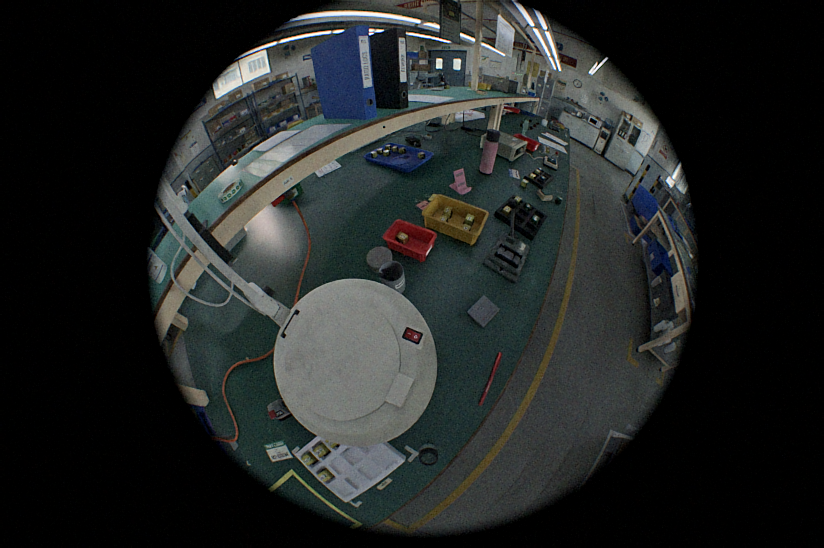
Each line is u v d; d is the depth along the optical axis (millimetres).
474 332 471
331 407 137
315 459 240
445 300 523
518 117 1906
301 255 611
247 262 594
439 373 414
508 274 556
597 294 1289
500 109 1104
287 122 3121
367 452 284
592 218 1886
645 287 1274
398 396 148
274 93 2492
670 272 937
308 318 188
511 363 418
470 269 578
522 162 1020
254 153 438
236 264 588
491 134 707
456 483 605
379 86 483
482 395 373
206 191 341
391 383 155
